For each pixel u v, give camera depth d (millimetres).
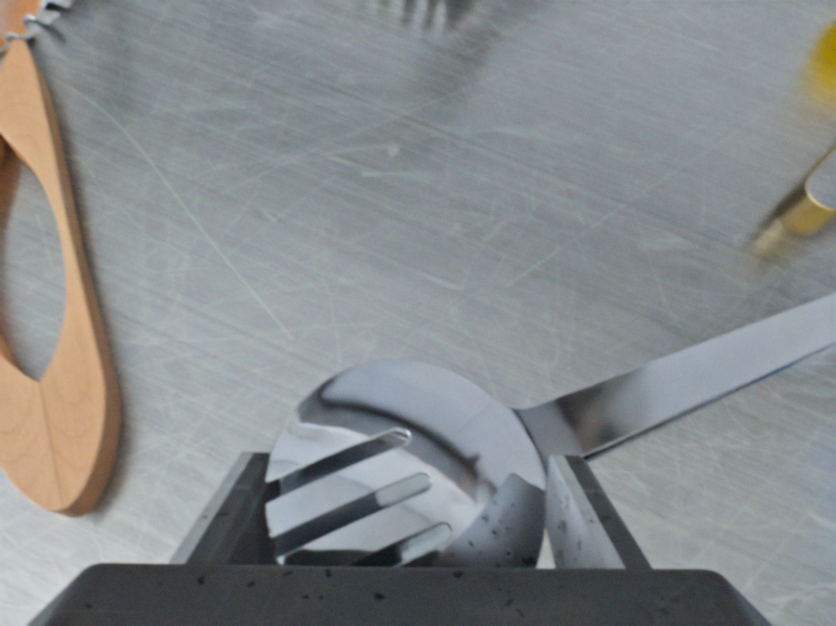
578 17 325
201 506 201
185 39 291
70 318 208
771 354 210
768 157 294
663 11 334
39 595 185
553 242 260
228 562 111
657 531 211
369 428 146
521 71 303
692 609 81
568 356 237
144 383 217
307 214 254
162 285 234
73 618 79
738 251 267
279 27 301
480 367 232
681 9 336
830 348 250
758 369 204
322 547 132
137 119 268
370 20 309
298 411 148
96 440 191
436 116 285
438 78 295
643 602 83
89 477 187
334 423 146
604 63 311
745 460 226
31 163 234
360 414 148
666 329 247
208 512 123
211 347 225
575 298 249
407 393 155
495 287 248
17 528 193
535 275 252
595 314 247
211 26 297
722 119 302
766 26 337
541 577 87
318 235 250
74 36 286
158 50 287
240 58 289
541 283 251
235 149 266
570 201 270
